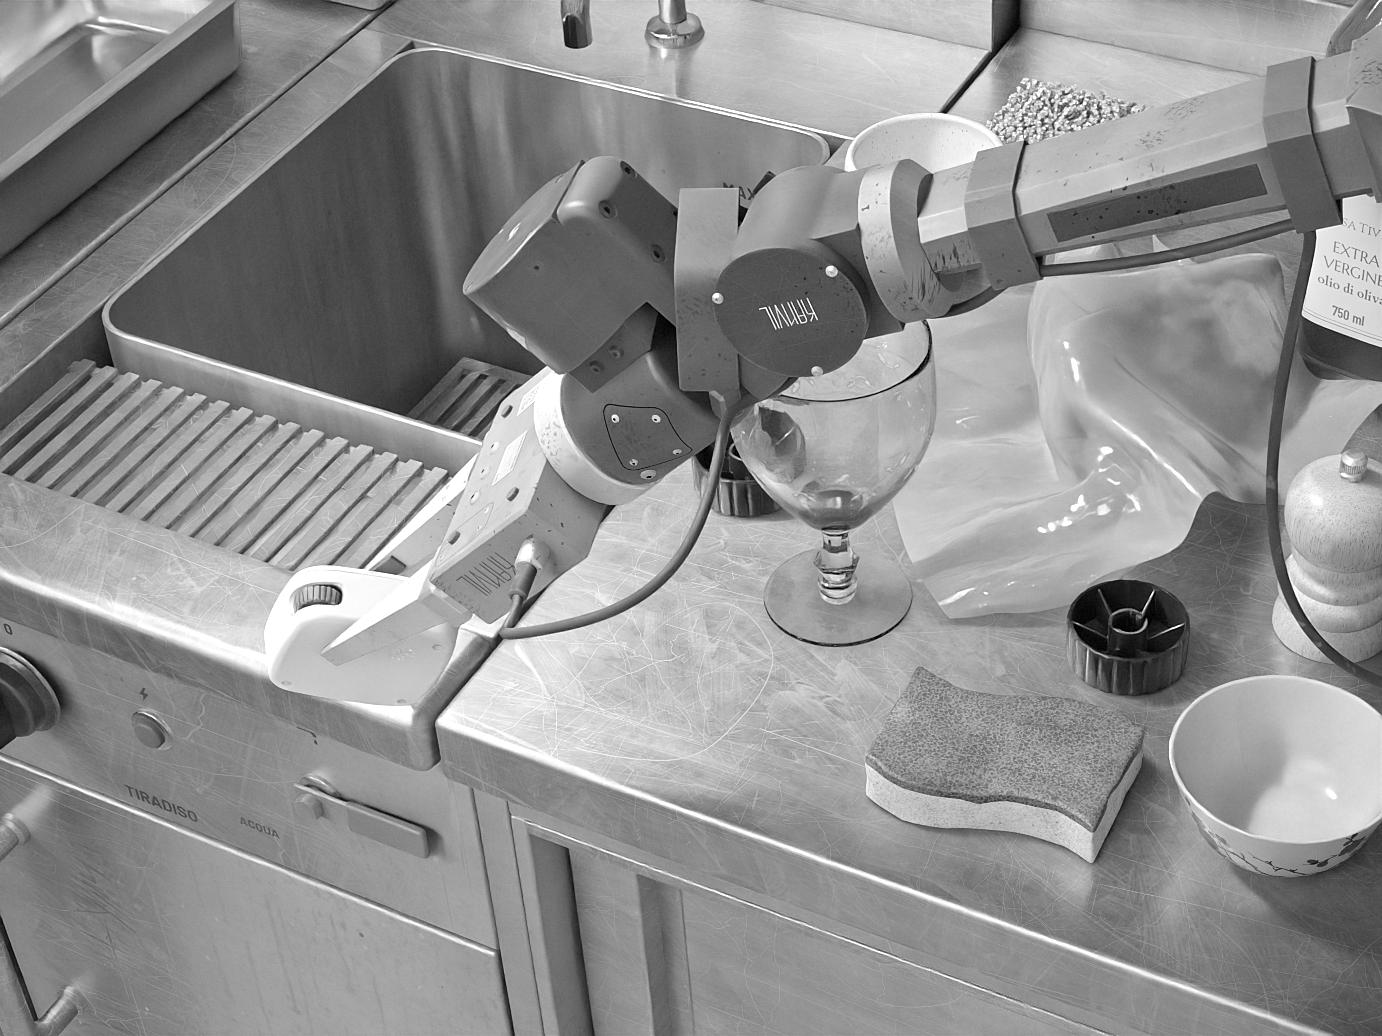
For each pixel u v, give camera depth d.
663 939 1.314
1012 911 1.069
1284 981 1.031
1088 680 1.166
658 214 0.911
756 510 1.272
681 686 1.185
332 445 1.366
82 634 1.273
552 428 0.959
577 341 0.915
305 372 1.658
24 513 1.314
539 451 0.973
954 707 1.128
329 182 1.623
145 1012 1.567
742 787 1.133
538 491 0.954
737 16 1.667
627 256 0.897
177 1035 1.565
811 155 1.560
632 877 1.262
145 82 1.560
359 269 1.682
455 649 1.214
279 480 1.348
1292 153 0.797
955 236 0.853
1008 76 1.589
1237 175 0.809
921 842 1.102
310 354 1.658
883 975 1.209
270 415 1.409
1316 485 1.132
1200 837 1.094
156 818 1.416
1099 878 1.080
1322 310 1.315
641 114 1.609
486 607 0.990
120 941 1.525
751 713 1.169
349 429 1.382
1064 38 1.621
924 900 1.080
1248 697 1.097
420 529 1.078
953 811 1.097
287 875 1.380
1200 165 0.811
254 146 1.579
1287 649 1.179
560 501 0.959
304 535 1.310
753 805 1.124
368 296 1.701
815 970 1.233
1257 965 1.038
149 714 1.344
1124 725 1.112
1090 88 1.572
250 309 1.583
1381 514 1.120
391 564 1.095
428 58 1.664
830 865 1.098
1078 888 1.076
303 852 1.356
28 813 1.483
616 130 1.627
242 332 1.582
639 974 1.311
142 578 1.268
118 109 1.544
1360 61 0.801
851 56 1.619
